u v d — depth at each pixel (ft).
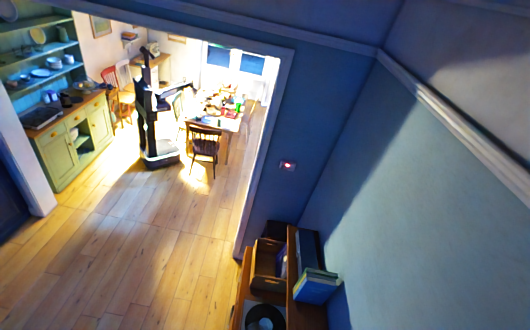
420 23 3.747
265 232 7.814
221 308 8.480
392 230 3.351
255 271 6.998
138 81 10.667
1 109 7.273
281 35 4.949
